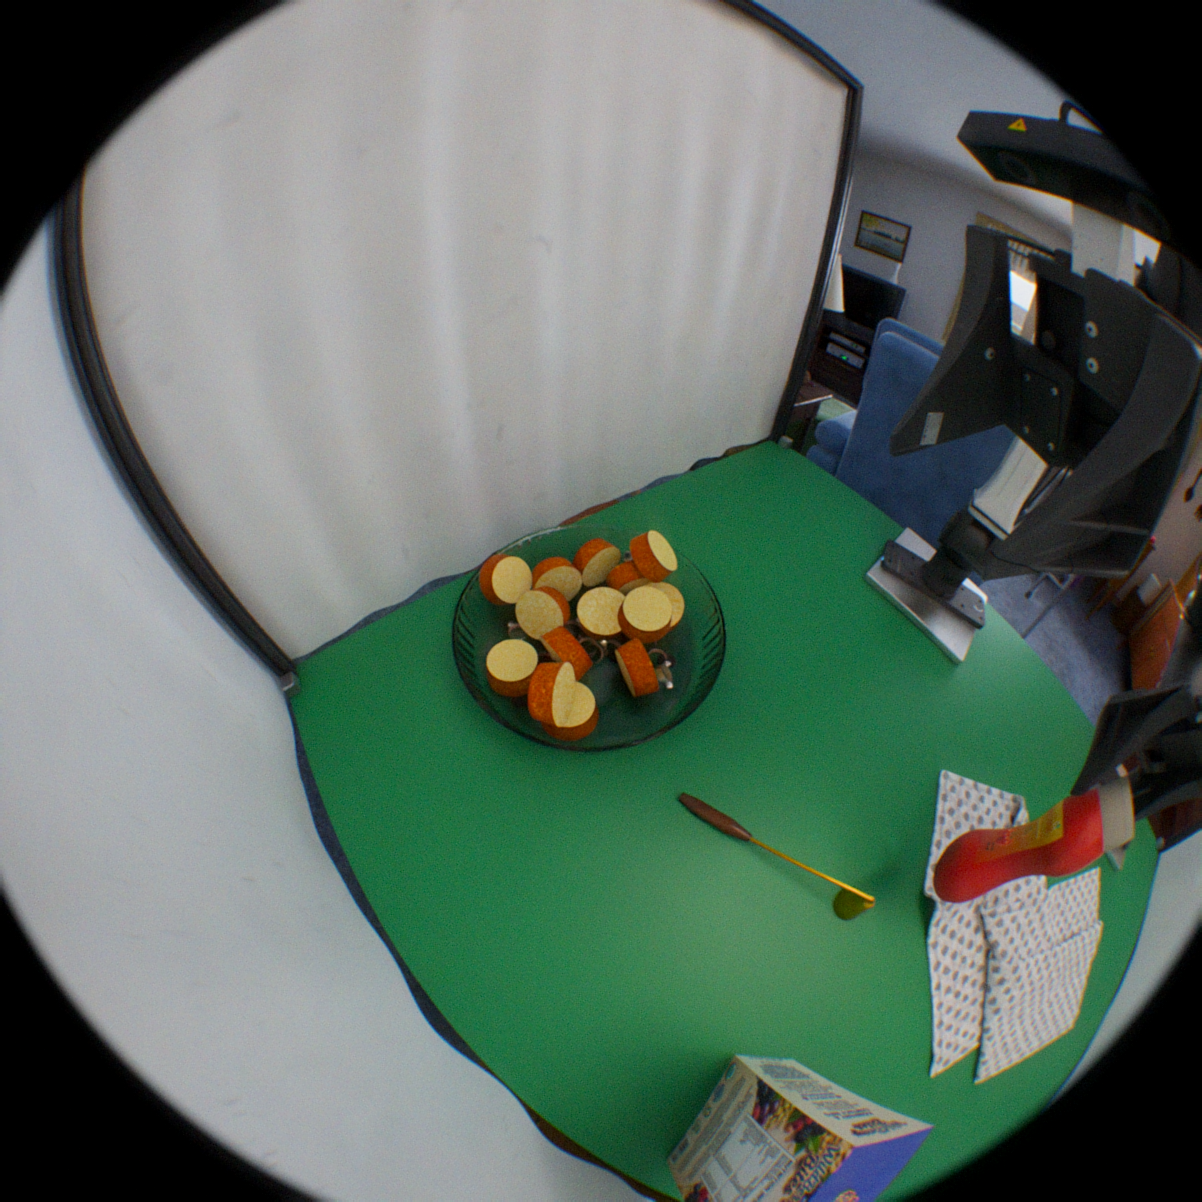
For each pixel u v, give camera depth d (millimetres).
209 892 106
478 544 482
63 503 82
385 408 310
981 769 342
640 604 406
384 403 306
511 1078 164
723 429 645
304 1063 63
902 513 1153
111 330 89
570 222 275
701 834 321
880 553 564
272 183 112
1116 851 192
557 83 152
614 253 326
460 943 246
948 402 132
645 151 245
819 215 404
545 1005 217
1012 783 324
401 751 349
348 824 296
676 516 578
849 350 2851
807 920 264
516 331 328
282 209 134
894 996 196
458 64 106
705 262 387
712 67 170
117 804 76
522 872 292
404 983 210
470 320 301
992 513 359
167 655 179
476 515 453
